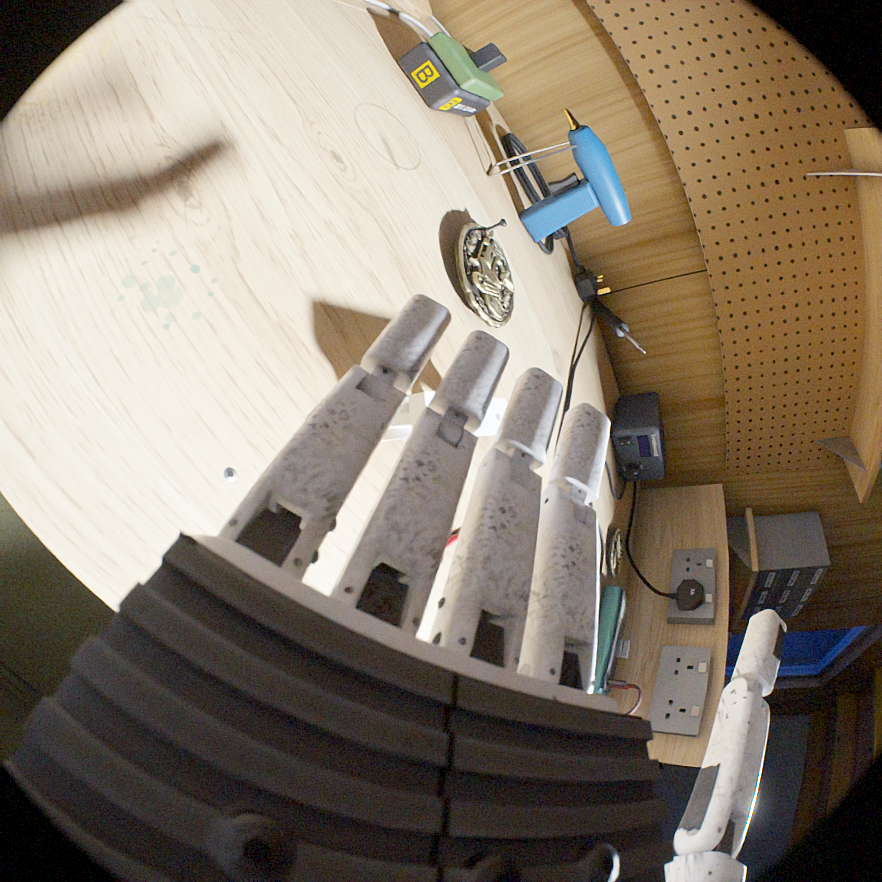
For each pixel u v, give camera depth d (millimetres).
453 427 81
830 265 270
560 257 455
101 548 70
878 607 518
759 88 173
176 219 90
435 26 292
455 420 84
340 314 150
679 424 634
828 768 709
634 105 305
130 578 75
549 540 77
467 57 198
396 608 50
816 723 1075
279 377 125
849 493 458
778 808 841
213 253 103
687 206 374
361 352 158
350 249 156
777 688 1171
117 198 71
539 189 451
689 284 455
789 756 1120
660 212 404
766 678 59
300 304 134
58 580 471
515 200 351
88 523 68
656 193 386
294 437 59
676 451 678
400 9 224
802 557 493
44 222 51
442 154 238
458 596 58
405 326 86
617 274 511
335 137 150
